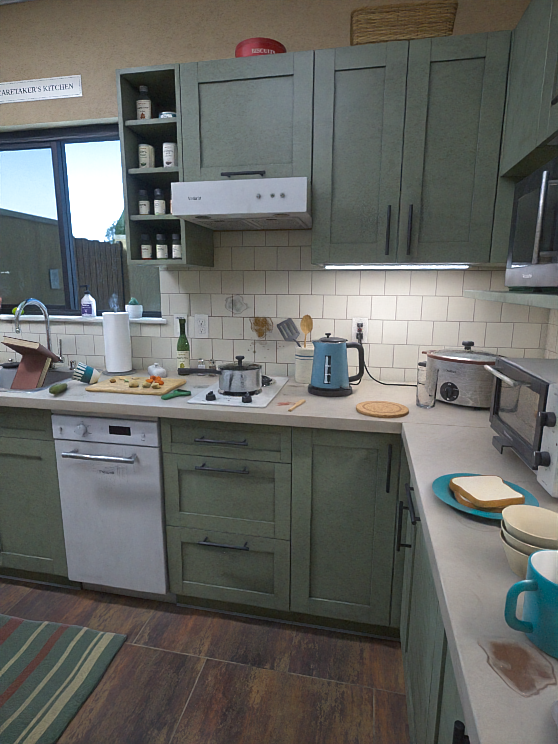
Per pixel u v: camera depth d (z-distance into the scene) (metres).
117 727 1.336
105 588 1.914
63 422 1.684
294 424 1.466
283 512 1.586
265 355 2.081
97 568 1.794
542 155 1.214
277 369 2.083
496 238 1.495
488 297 1.215
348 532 1.558
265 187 1.505
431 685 0.912
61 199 2.245
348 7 1.739
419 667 1.134
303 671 1.532
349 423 1.427
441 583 0.643
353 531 1.553
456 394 1.543
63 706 1.390
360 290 1.934
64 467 1.729
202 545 1.693
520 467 1.049
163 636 1.681
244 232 1.988
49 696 1.427
